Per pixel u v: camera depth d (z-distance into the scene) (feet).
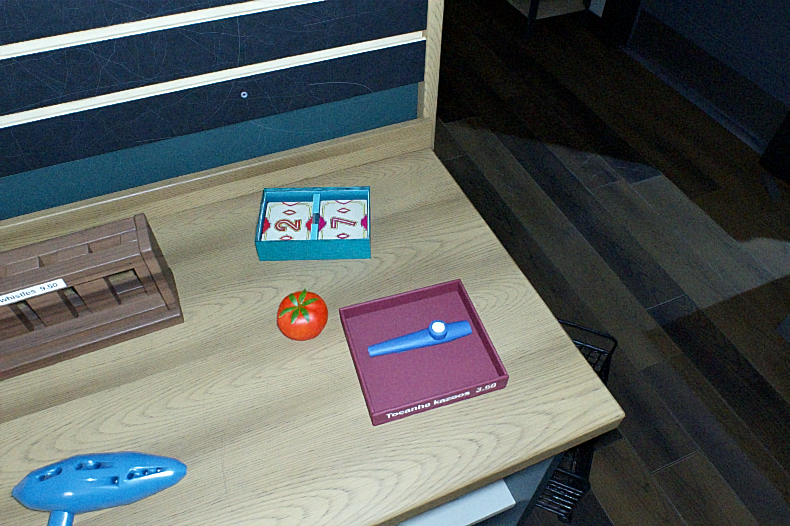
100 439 1.883
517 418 1.940
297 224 2.469
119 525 1.705
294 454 1.854
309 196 2.560
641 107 8.087
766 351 5.410
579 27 9.597
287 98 2.456
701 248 6.290
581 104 8.126
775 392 5.123
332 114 2.680
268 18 2.178
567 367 2.071
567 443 1.910
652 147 7.479
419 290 2.197
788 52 6.842
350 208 2.539
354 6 2.278
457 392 1.917
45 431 1.900
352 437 1.893
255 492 1.772
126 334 2.109
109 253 1.912
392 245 2.467
